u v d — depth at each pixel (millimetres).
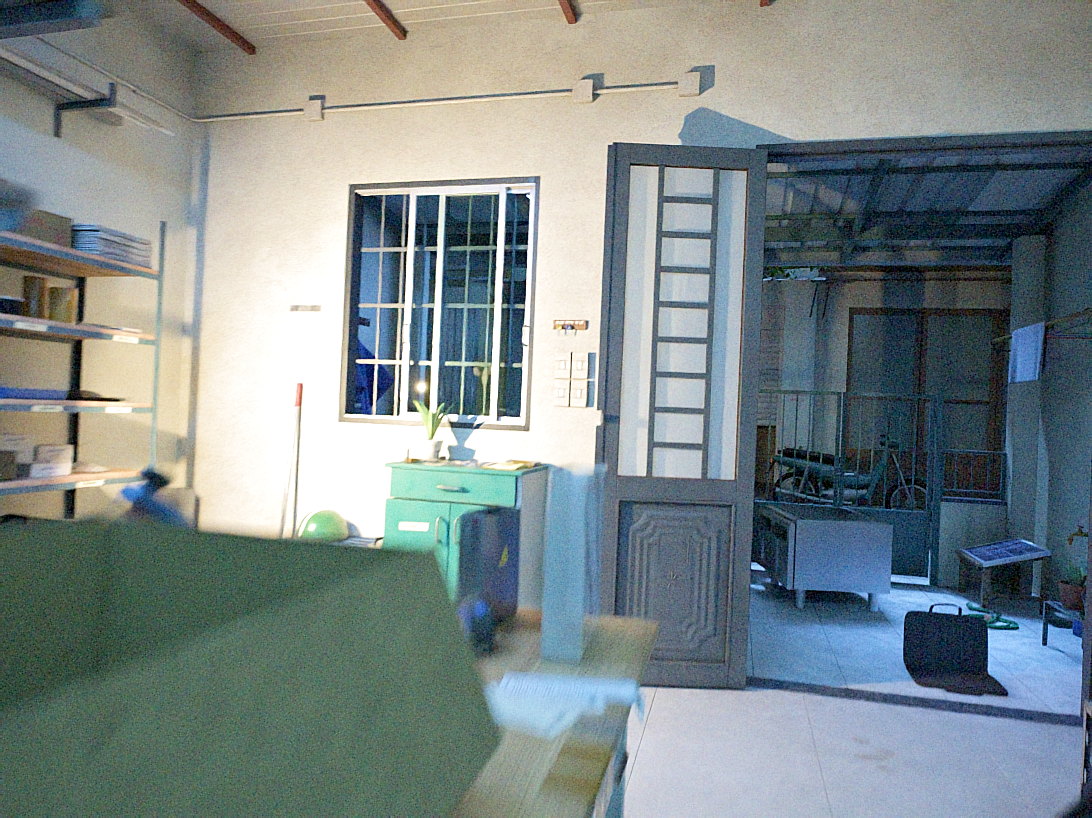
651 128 3291
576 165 3375
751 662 3466
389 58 3621
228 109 3850
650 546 3103
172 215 3792
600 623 1197
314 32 3642
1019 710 2978
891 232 5393
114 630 675
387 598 497
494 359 3478
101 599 674
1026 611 4665
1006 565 4668
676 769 2373
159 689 304
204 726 318
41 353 3104
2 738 240
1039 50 2907
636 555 3102
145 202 3615
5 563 582
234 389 3812
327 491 3667
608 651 1056
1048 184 4697
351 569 615
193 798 299
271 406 3755
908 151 3043
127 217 3513
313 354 3699
